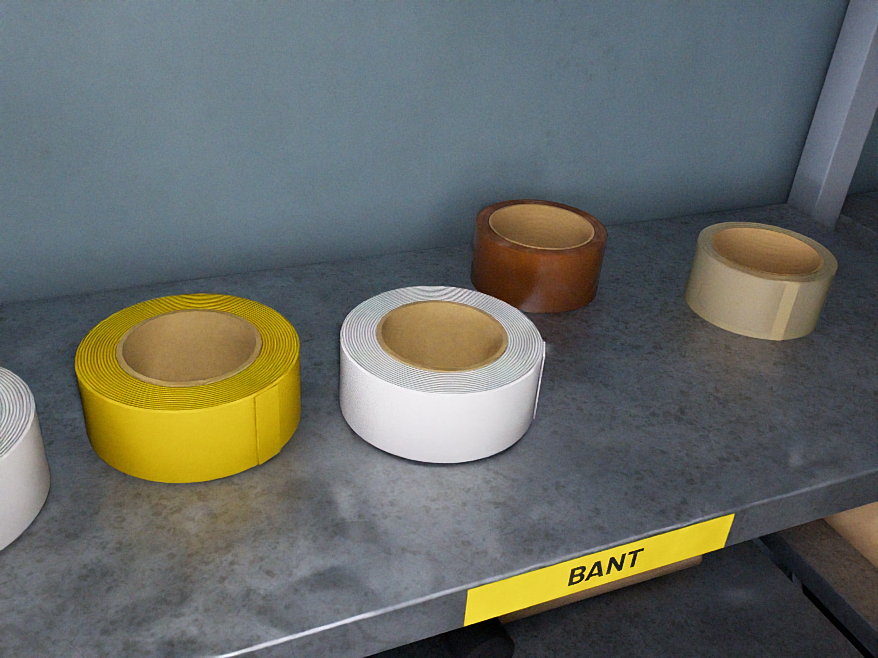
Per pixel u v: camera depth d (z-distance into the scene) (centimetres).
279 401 46.4
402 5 60.1
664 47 70.4
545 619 85.6
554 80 67.9
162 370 51.8
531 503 46.1
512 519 44.9
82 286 61.5
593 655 82.4
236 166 61.4
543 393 54.7
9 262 58.6
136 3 53.5
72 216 58.7
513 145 69.6
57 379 52.5
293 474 46.7
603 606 87.5
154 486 45.2
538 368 49.3
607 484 47.8
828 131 78.9
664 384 56.5
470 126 67.1
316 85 60.6
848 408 55.6
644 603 88.2
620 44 68.6
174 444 43.9
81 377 44.8
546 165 71.8
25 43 52.3
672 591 89.8
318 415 51.2
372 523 44.0
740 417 54.0
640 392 55.5
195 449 44.3
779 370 58.9
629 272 69.8
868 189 89.2
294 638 38.0
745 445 51.6
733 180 81.1
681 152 76.8
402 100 63.8
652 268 70.7
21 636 37.0
